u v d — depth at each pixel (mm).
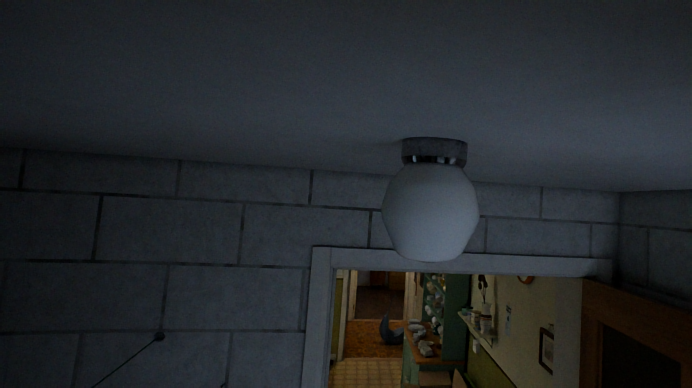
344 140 716
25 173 1319
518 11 214
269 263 1421
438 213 586
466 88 358
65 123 721
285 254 1431
